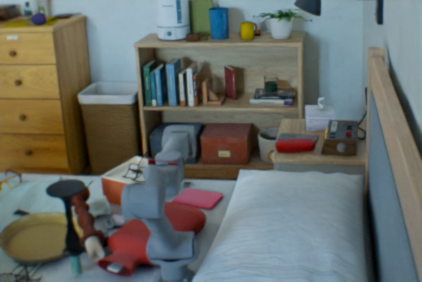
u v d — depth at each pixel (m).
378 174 1.504
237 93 3.480
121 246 1.503
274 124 3.508
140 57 3.234
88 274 1.472
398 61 1.612
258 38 3.204
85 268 1.498
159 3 3.184
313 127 2.330
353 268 1.338
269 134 3.458
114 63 3.572
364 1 3.148
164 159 1.362
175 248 1.355
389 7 1.848
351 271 1.326
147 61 3.359
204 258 1.531
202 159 3.338
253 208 1.574
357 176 1.875
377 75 1.620
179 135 1.521
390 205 1.200
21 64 3.185
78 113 3.426
